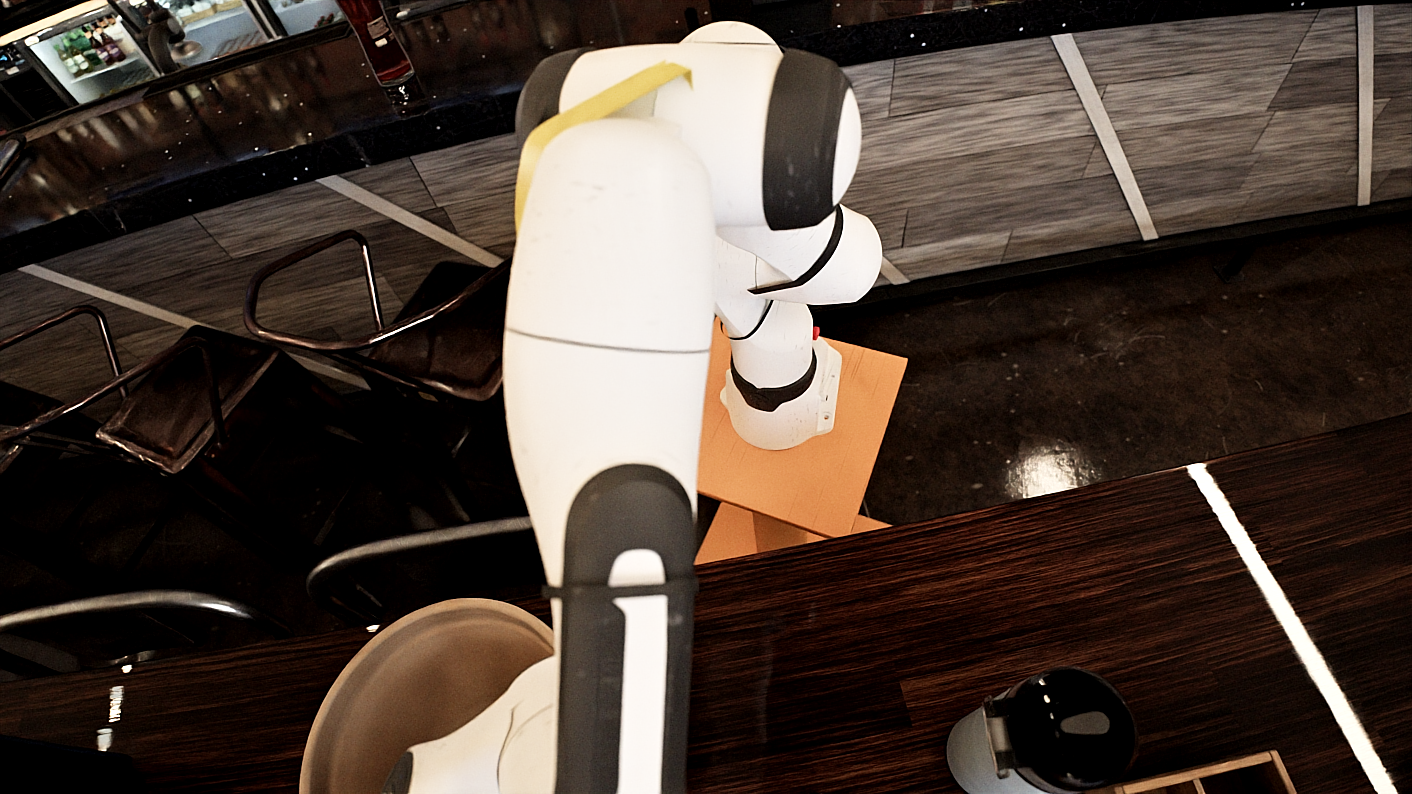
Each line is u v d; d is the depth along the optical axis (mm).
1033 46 1444
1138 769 570
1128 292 2040
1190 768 534
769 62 331
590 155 275
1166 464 1684
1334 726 562
